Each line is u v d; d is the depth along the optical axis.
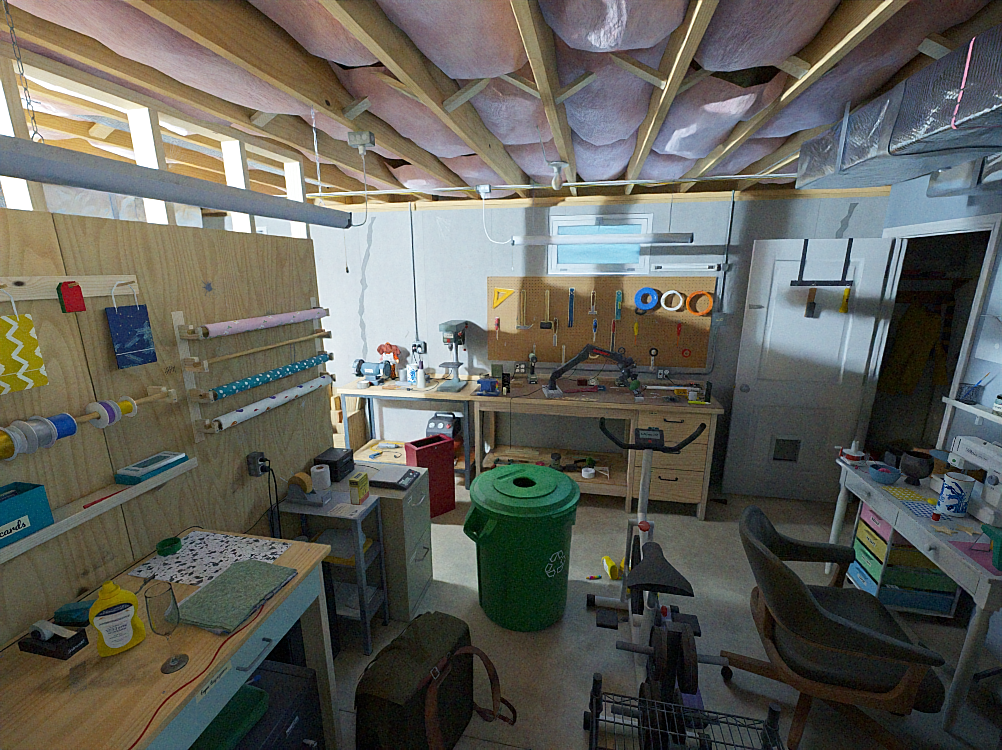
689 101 1.653
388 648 1.698
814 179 1.937
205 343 1.764
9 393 1.175
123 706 1.014
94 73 1.357
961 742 1.816
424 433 4.412
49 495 1.274
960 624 2.416
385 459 4.043
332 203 4.194
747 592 2.659
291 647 1.847
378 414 4.464
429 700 1.529
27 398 1.214
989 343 2.315
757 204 3.366
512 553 2.235
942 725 1.871
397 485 2.341
